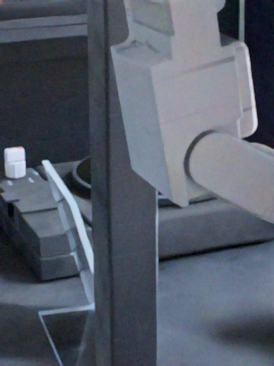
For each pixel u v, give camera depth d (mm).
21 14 863
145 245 431
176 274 742
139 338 444
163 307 687
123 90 232
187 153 222
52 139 990
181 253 766
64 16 852
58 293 711
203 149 221
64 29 855
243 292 709
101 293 443
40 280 733
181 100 215
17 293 711
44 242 715
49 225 736
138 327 442
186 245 765
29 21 840
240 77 223
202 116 218
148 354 449
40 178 846
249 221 782
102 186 421
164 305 690
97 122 417
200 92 216
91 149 429
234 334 646
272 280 729
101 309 446
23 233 757
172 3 207
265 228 791
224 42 218
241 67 222
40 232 722
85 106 994
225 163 225
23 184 821
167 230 754
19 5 862
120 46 230
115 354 442
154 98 213
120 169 414
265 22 976
